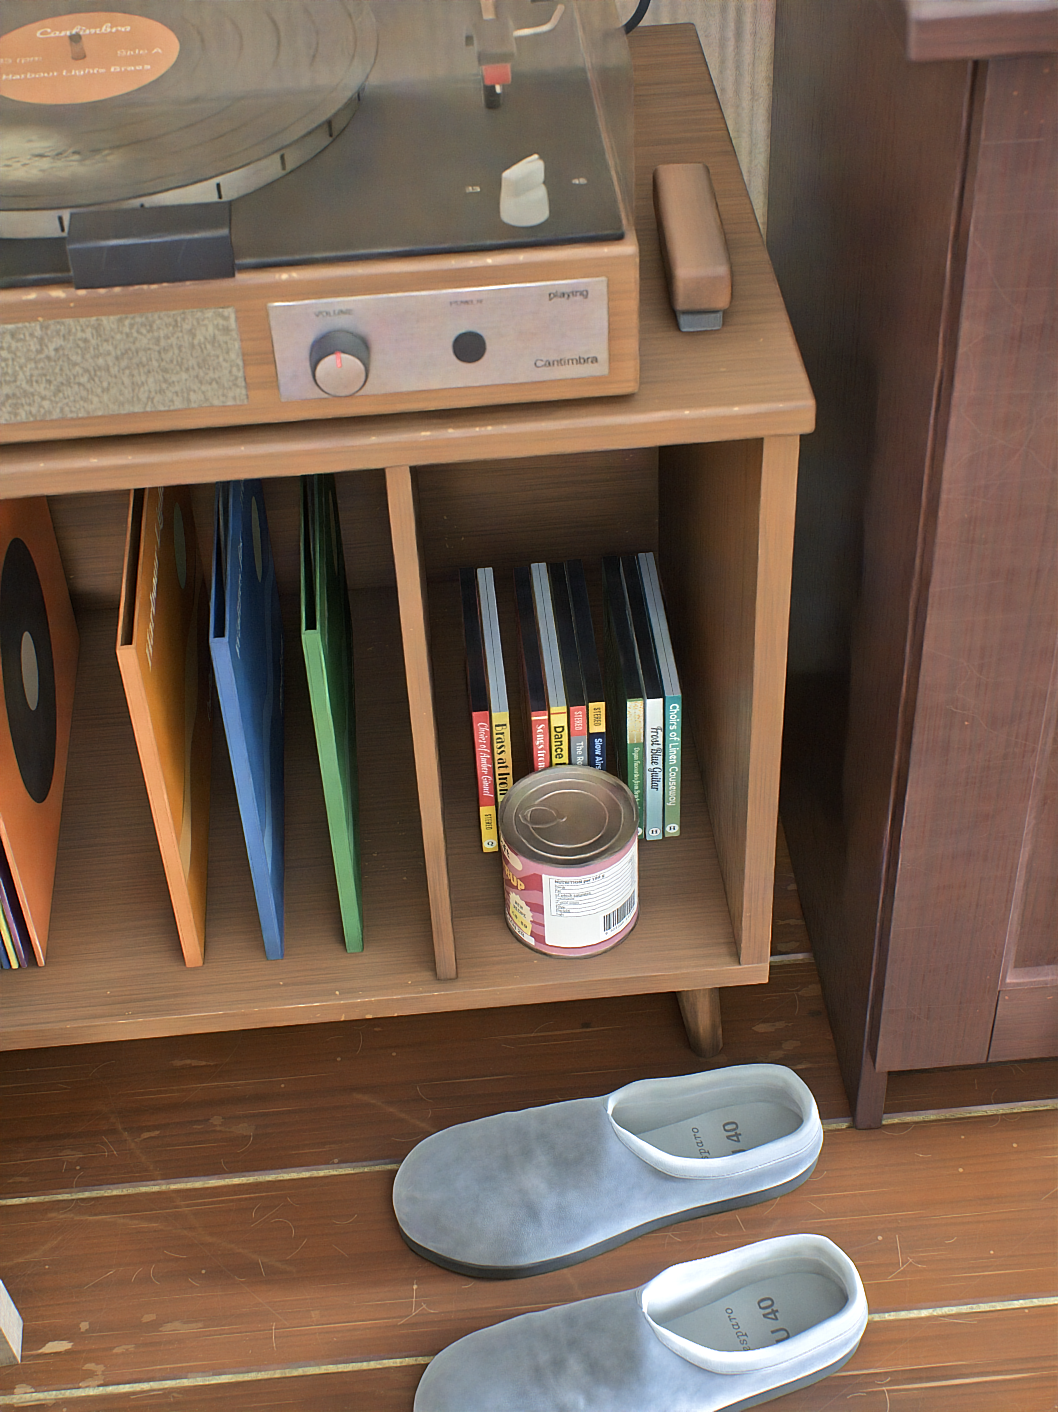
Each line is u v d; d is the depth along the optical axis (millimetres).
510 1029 1467
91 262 926
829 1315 1280
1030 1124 1391
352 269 967
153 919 1368
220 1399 1271
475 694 1327
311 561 1280
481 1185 1308
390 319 983
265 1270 1334
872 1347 1279
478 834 1412
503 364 1004
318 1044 1464
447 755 1469
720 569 1255
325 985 1322
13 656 1326
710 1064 1438
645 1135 1378
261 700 1334
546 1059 1447
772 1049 1446
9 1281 1336
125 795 1453
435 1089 1432
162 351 985
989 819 1177
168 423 1013
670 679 1330
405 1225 1320
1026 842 1194
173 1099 1435
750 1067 1366
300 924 1360
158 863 1404
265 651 1393
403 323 985
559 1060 1446
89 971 1338
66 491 1029
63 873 1401
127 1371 1286
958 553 1048
